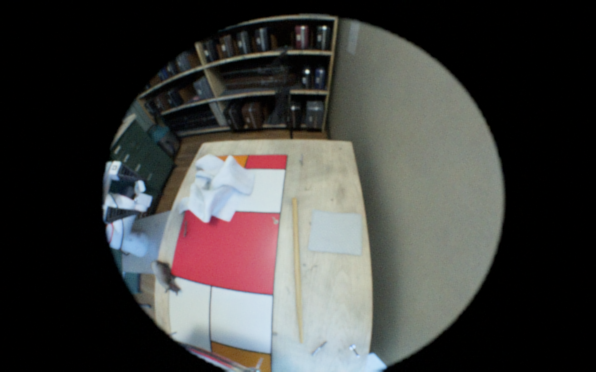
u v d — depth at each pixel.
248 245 0.355
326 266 0.336
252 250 0.350
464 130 0.141
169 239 0.355
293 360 0.222
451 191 0.184
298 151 0.509
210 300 0.285
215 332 0.244
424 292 0.208
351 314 0.280
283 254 0.349
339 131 1.031
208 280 0.309
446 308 0.140
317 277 0.324
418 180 0.270
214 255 0.340
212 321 0.258
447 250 0.181
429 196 0.238
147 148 0.948
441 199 0.207
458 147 0.161
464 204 0.157
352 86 0.663
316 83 1.124
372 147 0.497
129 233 0.405
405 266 0.288
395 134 0.347
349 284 0.315
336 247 0.347
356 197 0.424
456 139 0.162
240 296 0.296
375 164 0.478
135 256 0.455
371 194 0.509
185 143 1.623
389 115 0.364
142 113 1.079
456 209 0.173
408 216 0.301
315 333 0.260
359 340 0.245
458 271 0.146
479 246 0.119
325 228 0.376
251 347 0.233
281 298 0.300
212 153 0.512
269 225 0.381
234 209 0.395
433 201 0.227
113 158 0.591
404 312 0.245
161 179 1.184
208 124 1.576
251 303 0.289
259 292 0.303
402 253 0.308
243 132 1.662
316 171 0.468
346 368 0.203
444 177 0.199
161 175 1.180
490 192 0.109
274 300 0.298
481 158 0.120
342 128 0.938
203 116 1.450
